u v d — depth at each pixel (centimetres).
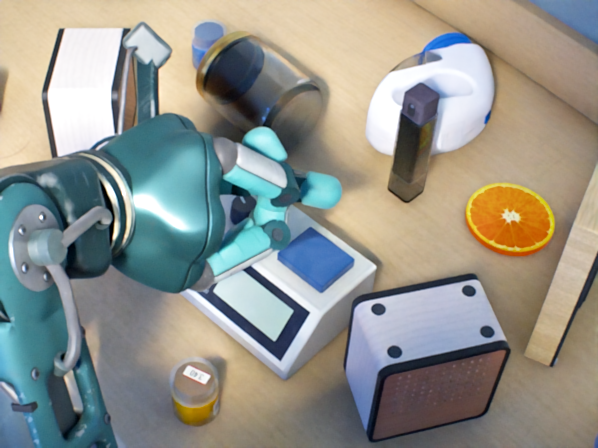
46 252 41.2
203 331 73.7
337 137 87.6
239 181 54.2
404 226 81.3
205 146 52.0
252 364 72.1
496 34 94.5
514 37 92.9
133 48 54.1
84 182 46.5
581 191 85.0
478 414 69.9
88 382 46.2
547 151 88.0
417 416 67.4
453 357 62.6
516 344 74.4
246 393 70.5
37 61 92.5
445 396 66.4
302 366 72.2
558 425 69.9
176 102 89.5
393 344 63.0
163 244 51.8
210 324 74.2
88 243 46.6
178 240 51.4
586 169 86.8
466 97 83.4
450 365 63.3
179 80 91.5
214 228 51.6
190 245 51.6
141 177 50.9
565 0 88.6
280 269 71.2
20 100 88.9
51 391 44.7
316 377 71.7
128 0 99.2
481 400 68.3
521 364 73.2
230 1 99.7
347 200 82.9
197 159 51.6
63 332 44.5
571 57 88.7
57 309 44.1
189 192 51.3
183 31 96.2
